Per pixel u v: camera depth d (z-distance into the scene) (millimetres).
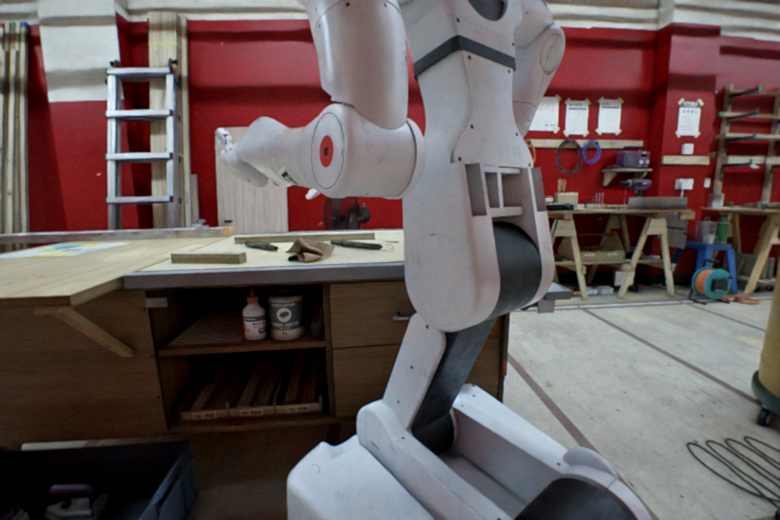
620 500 477
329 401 1066
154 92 2708
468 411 720
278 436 1290
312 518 578
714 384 1562
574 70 3077
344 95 309
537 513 464
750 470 1057
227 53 2864
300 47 2895
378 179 327
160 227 2740
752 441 1185
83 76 2656
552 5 2966
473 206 474
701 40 2927
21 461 930
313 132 346
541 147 3173
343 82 307
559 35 632
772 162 3132
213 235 1576
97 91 2683
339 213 2604
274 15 2837
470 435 707
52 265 946
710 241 2912
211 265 914
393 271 872
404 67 326
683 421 1315
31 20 2707
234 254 916
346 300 998
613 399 1480
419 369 607
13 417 936
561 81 3087
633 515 465
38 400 936
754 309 2551
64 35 2593
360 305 1006
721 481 1023
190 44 2832
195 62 2859
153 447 972
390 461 657
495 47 501
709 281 2666
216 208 3082
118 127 2615
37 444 1225
